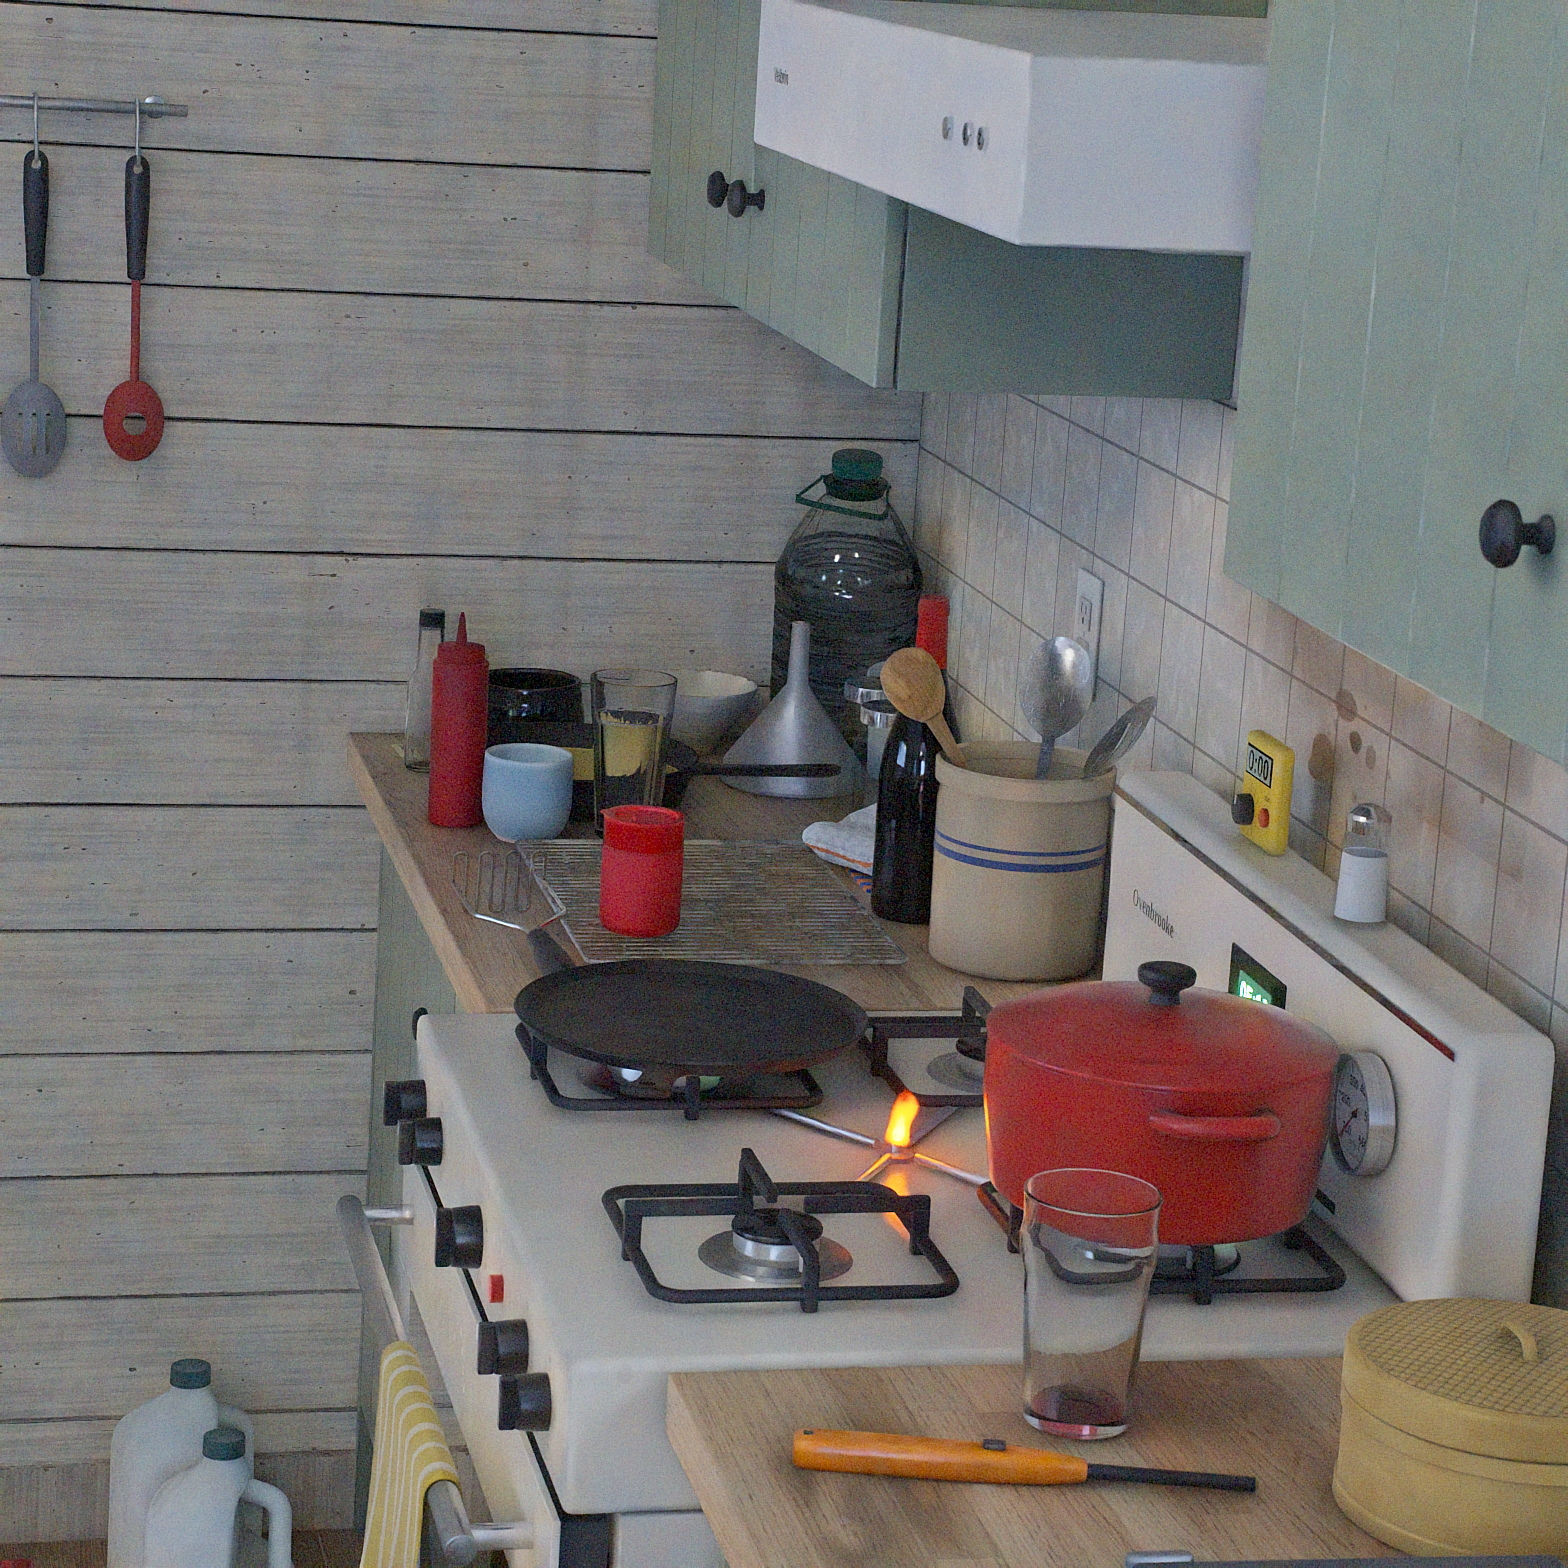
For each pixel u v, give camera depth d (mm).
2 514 4099
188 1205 4313
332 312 4123
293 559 4174
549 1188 2817
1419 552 2133
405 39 4076
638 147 4152
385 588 4202
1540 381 1980
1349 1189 2775
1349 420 2233
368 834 4260
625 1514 2534
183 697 4183
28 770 4166
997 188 2434
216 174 4066
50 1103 4254
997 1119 2702
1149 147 2397
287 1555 4054
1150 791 3232
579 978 3168
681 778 3937
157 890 4225
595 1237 2724
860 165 2774
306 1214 4344
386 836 3898
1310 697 3114
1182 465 3423
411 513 4189
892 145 2687
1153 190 2404
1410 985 2698
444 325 4151
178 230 4071
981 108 2472
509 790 3768
